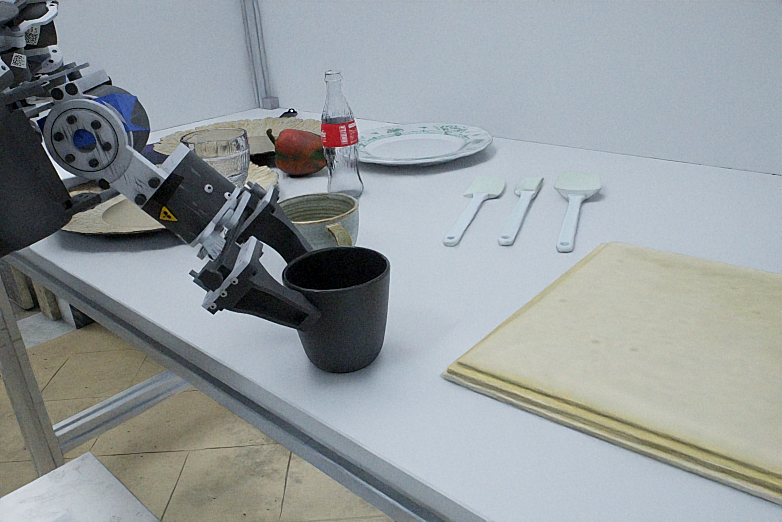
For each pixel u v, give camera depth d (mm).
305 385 517
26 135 413
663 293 579
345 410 484
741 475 388
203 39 1493
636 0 955
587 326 537
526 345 517
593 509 382
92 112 426
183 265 754
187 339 596
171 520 1462
